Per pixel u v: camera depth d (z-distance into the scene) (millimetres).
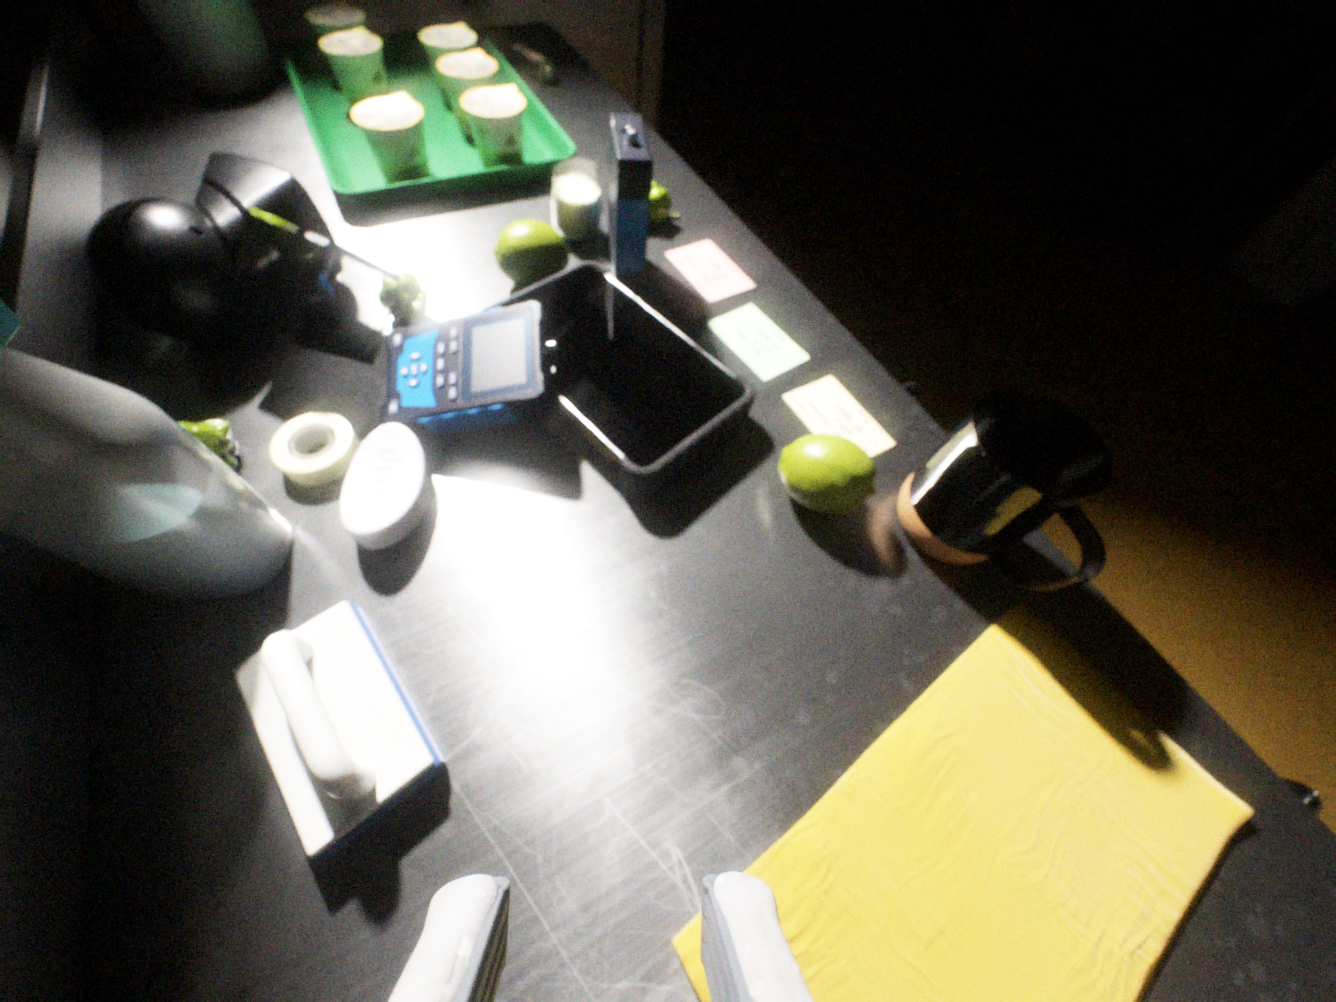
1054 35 2615
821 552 388
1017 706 338
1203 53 3299
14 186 421
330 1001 239
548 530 377
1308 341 2134
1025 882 286
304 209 426
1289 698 1304
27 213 406
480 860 272
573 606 349
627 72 1164
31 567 289
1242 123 2174
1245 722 1261
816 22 3660
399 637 328
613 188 457
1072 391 1841
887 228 2304
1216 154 2302
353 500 347
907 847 290
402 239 540
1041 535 414
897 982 259
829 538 395
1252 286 2315
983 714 333
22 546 289
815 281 2049
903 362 1842
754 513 401
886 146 2731
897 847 290
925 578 384
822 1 3922
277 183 410
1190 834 305
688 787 298
